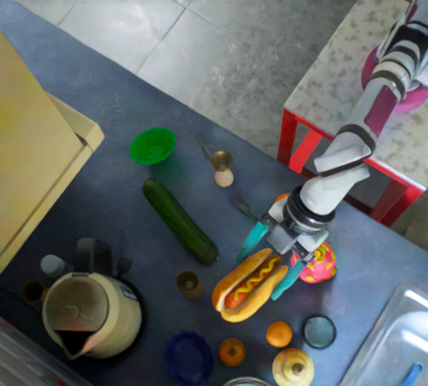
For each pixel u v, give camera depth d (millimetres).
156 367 1255
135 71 2465
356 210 1333
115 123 1413
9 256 775
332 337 1156
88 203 1361
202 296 1293
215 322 1276
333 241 1316
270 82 2429
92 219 1350
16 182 696
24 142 664
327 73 1497
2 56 551
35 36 1487
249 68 2450
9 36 1490
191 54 2477
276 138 2360
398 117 1457
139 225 1342
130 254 1324
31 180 725
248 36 2492
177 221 1289
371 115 820
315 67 1503
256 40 2485
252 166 1371
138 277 1309
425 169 1418
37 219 787
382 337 1258
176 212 1294
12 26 1497
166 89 2437
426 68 1289
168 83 2444
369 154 828
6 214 717
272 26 2501
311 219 819
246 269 924
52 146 724
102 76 1449
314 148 2003
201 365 1247
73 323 1048
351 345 1253
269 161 1373
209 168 1374
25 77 599
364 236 1316
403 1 1546
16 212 736
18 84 595
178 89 2435
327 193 801
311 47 2466
